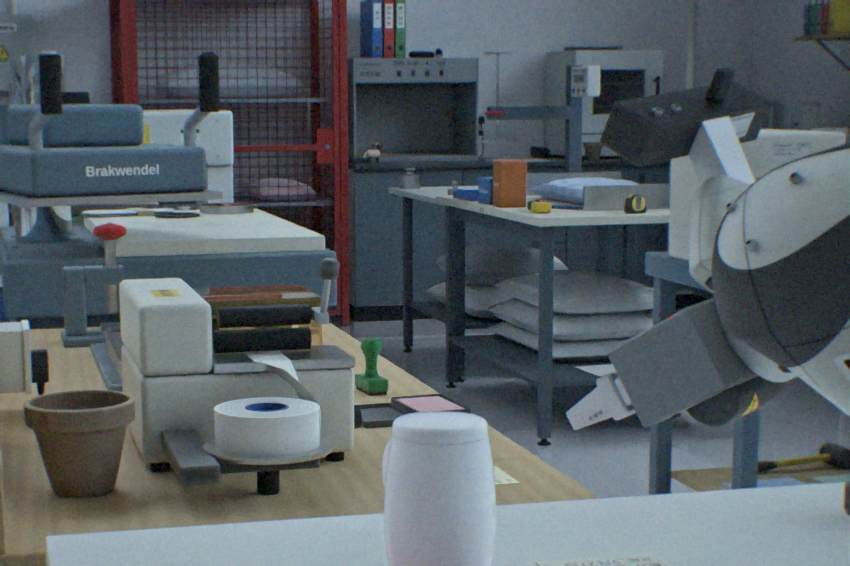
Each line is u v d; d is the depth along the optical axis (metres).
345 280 8.350
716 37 9.409
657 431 4.184
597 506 1.410
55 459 1.638
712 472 4.190
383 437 1.934
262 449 1.606
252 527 1.350
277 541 1.307
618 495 4.823
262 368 1.760
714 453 5.374
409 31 8.986
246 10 8.029
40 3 8.508
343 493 1.663
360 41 8.798
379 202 8.415
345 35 8.144
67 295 2.660
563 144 8.931
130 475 1.750
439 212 8.499
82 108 3.015
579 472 5.120
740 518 1.367
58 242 3.350
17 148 2.975
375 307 8.565
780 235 0.693
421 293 8.548
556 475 1.735
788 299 0.688
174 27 7.960
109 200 2.897
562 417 5.991
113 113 3.043
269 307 1.806
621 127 0.860
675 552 1.267
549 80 9.104
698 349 0.865
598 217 5.382
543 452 5.409
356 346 2.635
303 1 8.824
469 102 8.765
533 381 5.554
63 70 3.322
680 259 3.970
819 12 8.098
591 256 8.735
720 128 0.889
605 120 8.792
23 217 3.334
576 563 1.235
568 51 8.790
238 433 1.610
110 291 2.687
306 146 8.195
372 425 1.988
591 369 5.732
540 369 5.477
